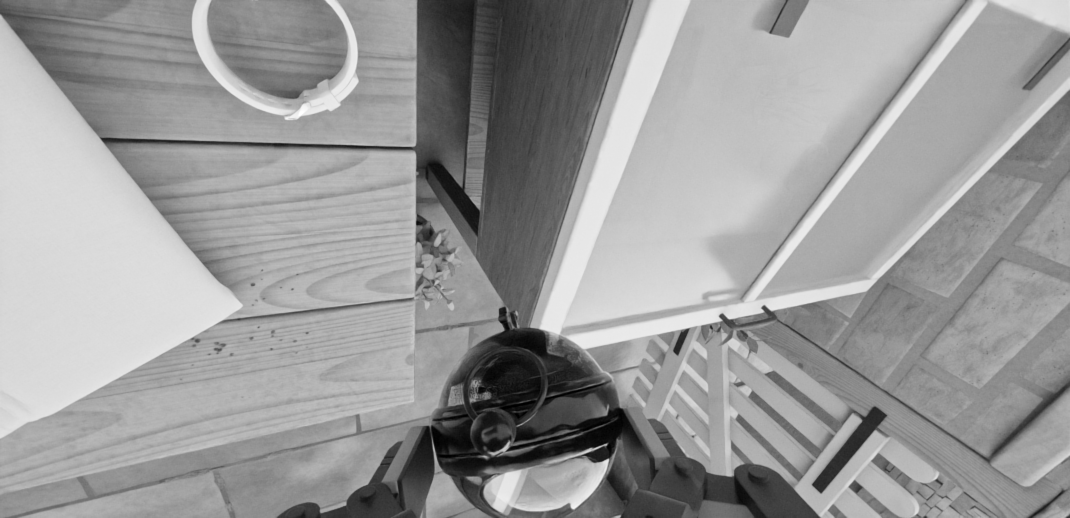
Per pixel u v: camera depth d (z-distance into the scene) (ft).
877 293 3.526
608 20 1.217
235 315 0.957
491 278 2.393
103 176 0.626
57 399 0.723
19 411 0.696
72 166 0.594
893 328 3.441
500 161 2.106
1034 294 2.716
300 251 0.943
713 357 5.171
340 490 5.603
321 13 0.742
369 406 1.268
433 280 3.567
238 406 1.082
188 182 0.790
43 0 0.606
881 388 3.574
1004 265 2.826
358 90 0.827
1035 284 2.708
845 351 3.791
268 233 0.895
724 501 0.354
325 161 0.868
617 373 6.909
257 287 0.945
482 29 2.768
